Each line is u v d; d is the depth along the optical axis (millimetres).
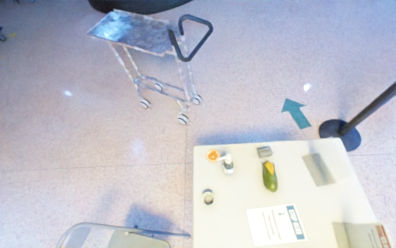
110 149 1931
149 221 1528
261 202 828
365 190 1429
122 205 1623
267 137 1760
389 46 2118
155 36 1304
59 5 3902
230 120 1910
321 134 1681
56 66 2808
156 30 1340
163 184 1668
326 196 805
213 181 903
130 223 1540
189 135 1887
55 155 1988
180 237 1439
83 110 2267
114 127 2070
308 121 1785
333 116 1776
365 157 1550
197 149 1001
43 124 2240
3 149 2128
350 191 802
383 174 1467
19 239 1597
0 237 1628
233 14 2864
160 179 1695
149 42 1277
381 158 1529
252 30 2603
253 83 2117
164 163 1769
